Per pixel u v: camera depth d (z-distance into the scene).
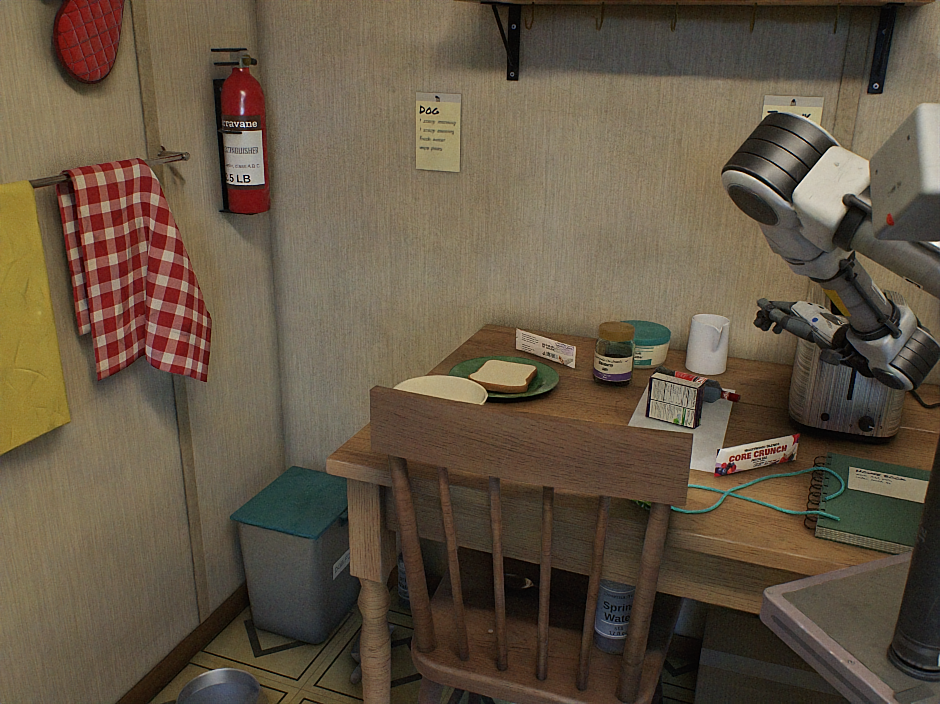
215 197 1.839
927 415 1.475
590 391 1.552
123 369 1.652
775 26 1.526
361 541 1.348
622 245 1.751
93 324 1.476
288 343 2.132
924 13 1.440
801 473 1.272
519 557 1.272
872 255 0.900
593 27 1.637
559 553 1.244
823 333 1.262
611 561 1.217
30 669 1.539
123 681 1.779
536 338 1.701
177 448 1.837
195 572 1.950
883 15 1.459
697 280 1.718
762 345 1.713
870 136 1.527
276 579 1.994
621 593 1.301
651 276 1.749
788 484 1.240
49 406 1.412
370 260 1.974
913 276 0.876
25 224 1.317
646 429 1.053
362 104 1.858
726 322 1.645
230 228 1.903
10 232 1.297
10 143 1.350
